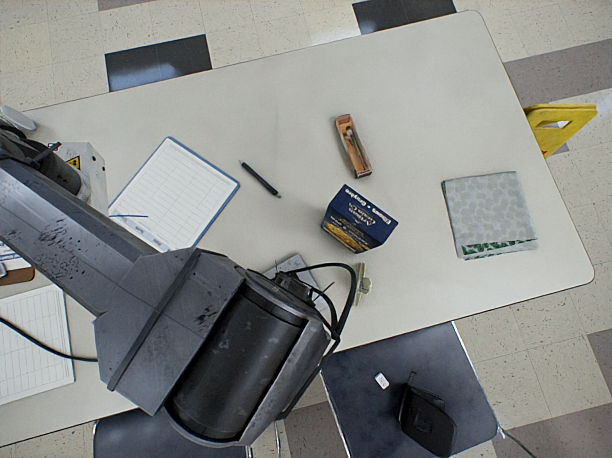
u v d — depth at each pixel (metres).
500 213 0.604
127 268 0.141
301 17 1.575
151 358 0.133
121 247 0.147
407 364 0.829
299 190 0.619
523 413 1.206
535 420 1.201
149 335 0.134
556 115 0.810
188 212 0.606
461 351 0.832
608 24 1.557
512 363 1.242
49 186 0.164
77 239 0.147
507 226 0.598
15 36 1.558
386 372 0.825
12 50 1.542
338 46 0.686
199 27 1.565
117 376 0.130
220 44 1.545
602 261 1.322
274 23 1.568
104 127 0.649
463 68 0.673
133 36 1.556
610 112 1.461
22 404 0.543
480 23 0.696
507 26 1.558
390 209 0.611
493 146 0.636
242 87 0.666
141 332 0.133
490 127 0.645
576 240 0.597
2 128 0.256
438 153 0.634
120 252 0.144
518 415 1.204
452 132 0.643
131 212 0.607
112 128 0.648
